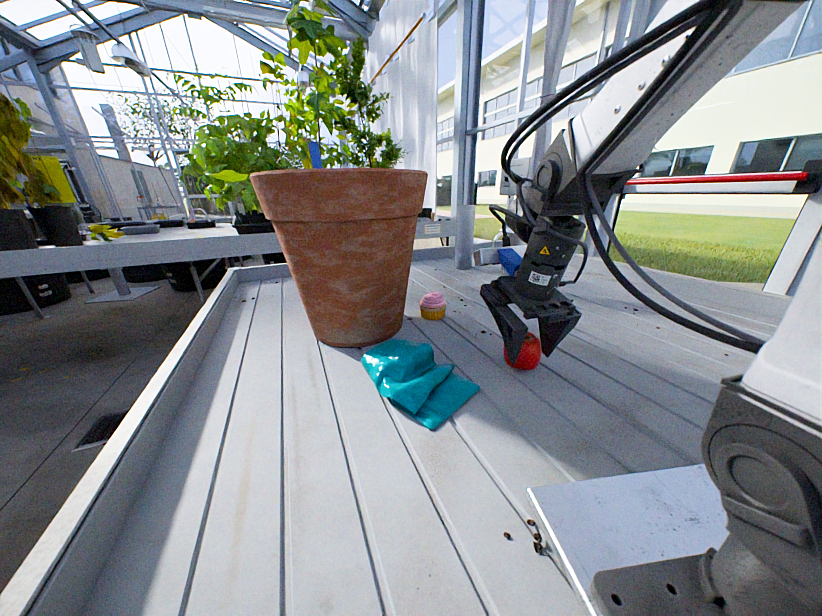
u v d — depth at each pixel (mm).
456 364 471
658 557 211
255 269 945
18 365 1893
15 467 1170
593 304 696
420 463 304
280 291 844
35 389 1649
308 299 497
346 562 223
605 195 309
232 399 407
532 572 214
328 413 373
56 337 2264
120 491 255
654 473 272
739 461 155
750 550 151
